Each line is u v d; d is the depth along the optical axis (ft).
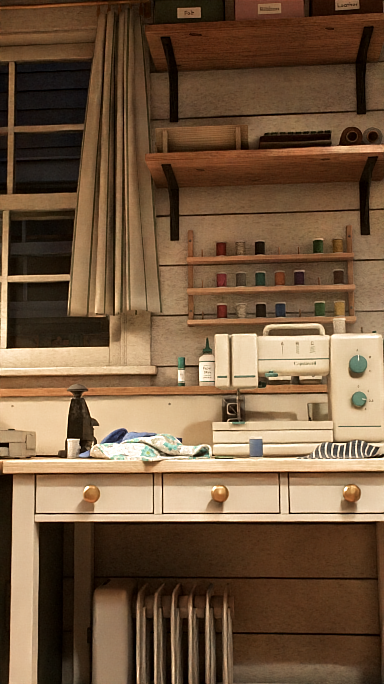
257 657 7.362
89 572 7.383
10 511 6.046
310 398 7.320
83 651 7.309
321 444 5.686
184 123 7.981
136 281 7.432
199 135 7.360
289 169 7.403
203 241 7.832
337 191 7.779
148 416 7.422
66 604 7.553
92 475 5.619
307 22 7.169
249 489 5.521
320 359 6.275
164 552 7.533
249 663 7.362
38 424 7.497
